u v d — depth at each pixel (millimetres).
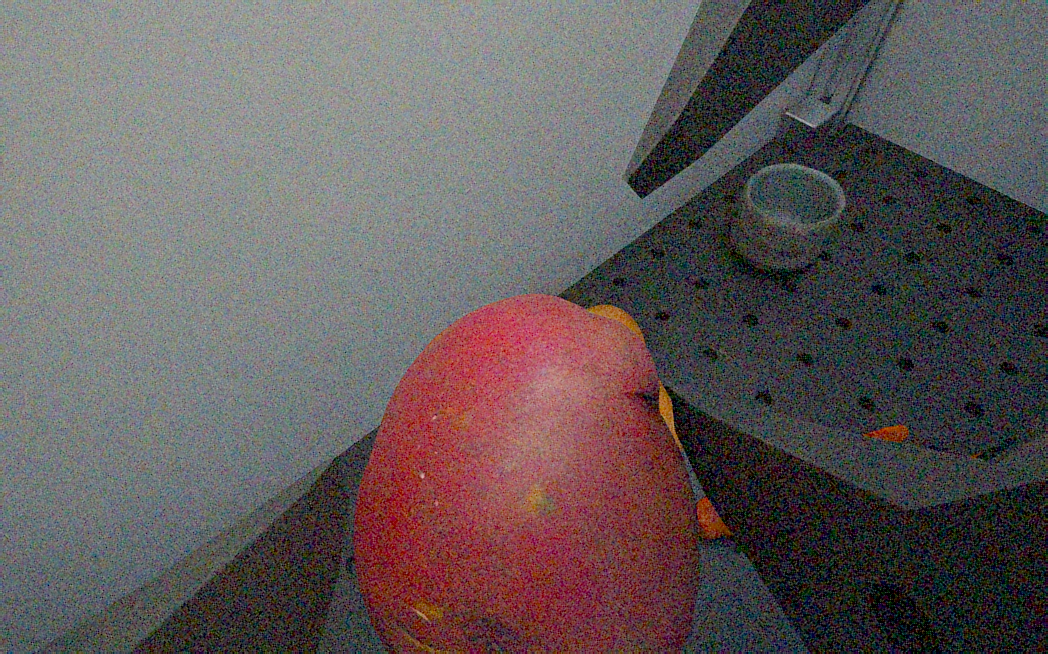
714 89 108
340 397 371
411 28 237
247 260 257
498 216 358
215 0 185
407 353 389
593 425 90
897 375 410
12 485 252
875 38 475
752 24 102
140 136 197
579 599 82
